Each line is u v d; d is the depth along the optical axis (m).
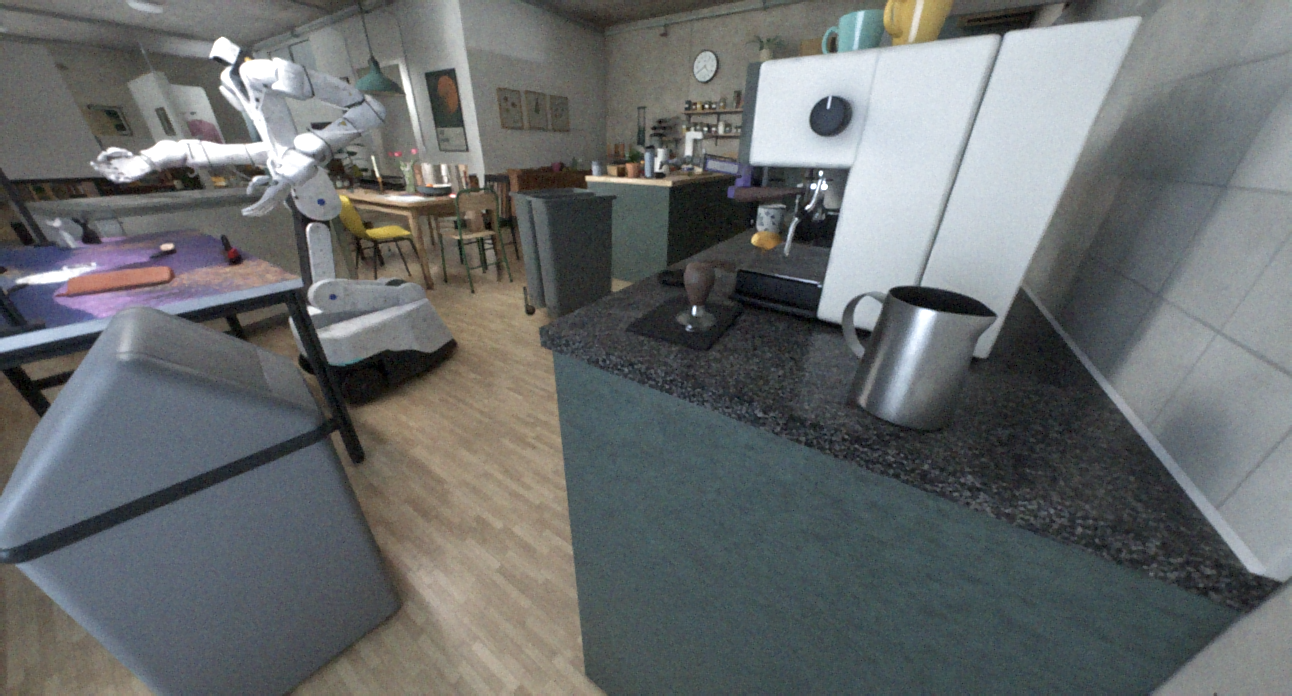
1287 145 0.283
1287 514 0.220
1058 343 0.497
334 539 0.840
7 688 0.873
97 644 0.951
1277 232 0.272
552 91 6.068
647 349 0.471
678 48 6.080
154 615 0.654
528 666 0.920
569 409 0.557
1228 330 0.288
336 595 0.880
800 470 0.376
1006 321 0.560
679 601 0.575
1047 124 0.351
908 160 0.418
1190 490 0.279
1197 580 0.241
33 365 2.139
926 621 0.358
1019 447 0.320
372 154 6.931
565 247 2.294
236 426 0.662
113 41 7.909
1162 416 0.324
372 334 1.795
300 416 0.729
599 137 7.214
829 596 0.411
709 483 0.452
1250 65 0.338
